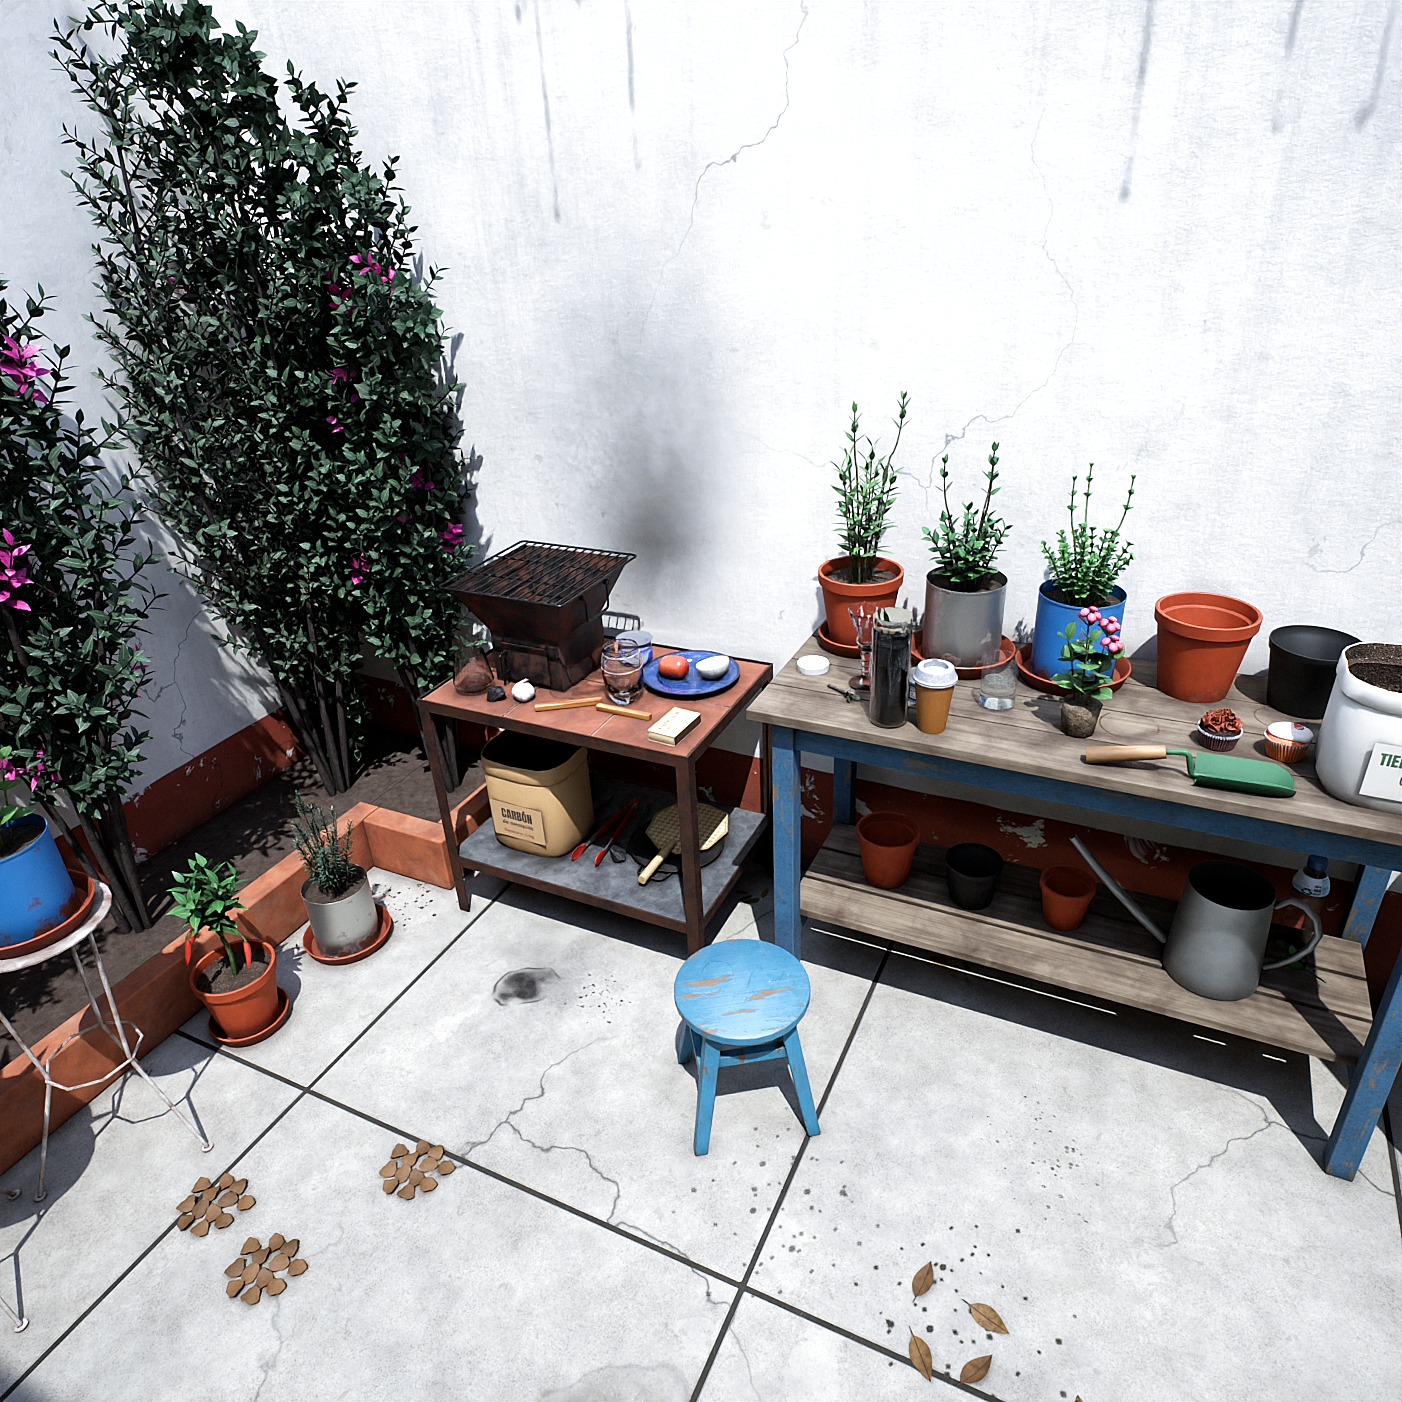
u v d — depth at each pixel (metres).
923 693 1.701
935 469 1.995
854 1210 1.755
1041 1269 1.647
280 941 2.450
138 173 2.262
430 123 2.147
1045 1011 2.144
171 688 2.561
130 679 2.148
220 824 2.707
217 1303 1.661
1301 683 1.695
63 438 2.063
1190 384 1.730
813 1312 1.602
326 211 2.125
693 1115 1.949
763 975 1.867
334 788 2.822
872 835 2.212
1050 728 1.738
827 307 1.947
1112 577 1.771
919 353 1.909
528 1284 1.665
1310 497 1.725
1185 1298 1.594
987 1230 1.711
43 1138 1.825
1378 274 1.549
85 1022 2.031
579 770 2.386
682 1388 1.510
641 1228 1.744
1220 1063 2.001
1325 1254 1.647
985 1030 2.105
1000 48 1.636
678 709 2.104
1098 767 1.620
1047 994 2.188
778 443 2.120
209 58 1.969
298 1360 1.573
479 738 2.964
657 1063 2.068
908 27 1.680
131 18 2.069
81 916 1.685
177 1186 1.862
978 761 1.681
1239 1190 1.755
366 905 2.382
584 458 2.355
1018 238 1.747
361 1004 2.258
